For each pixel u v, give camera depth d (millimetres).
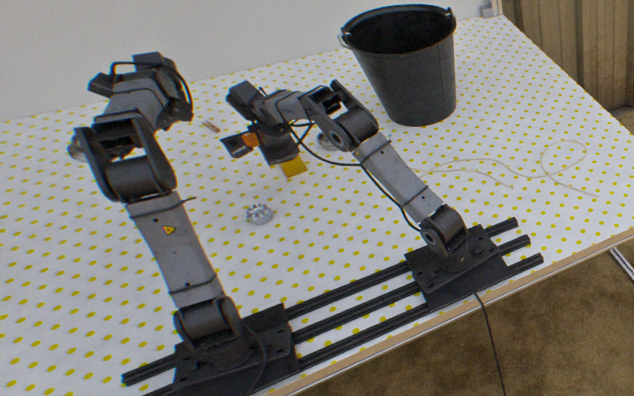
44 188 1485
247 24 1838
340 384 1930
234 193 1475
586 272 2282
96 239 1359
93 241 1354
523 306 2159
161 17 1718
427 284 1214
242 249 1336
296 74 1898
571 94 1826
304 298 1233
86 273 1286
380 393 1905
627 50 2906
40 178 1512
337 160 1574
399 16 1693
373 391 1910
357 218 1410
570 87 1856
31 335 1173
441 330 2082
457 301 1225
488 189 1490
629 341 2049
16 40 1597
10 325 1191
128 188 923
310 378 1112
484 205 1446
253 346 1107
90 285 1262
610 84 2990
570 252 1330
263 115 1238
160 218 955
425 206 1157
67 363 1127
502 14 2234
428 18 1696
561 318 2120
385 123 1703
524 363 1983
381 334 1160
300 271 1288
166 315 1204
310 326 1158
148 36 1730
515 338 2057
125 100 1002
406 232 1376
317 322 1165
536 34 2552
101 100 1768
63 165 1550
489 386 1921
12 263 1308
